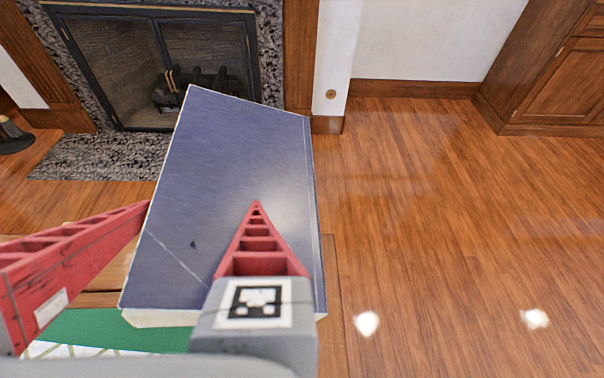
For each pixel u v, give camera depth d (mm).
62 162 1585
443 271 1269
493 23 1857
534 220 1491
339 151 1778
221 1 1270
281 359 65
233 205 181
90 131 1749
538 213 1524
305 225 194
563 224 1483
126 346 365
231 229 171
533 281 1260
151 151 1682
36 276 92
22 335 88
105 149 1672
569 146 1937
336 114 1781
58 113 1641
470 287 1226
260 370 52
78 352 357
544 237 1422
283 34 1382
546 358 1056
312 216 201
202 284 146
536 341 1094
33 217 1345
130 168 1581
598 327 1141
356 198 1528
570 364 1047
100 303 398
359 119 2021
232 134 217
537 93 1738
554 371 1029
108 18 1274
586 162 1832
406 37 1907
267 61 1490
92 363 50
